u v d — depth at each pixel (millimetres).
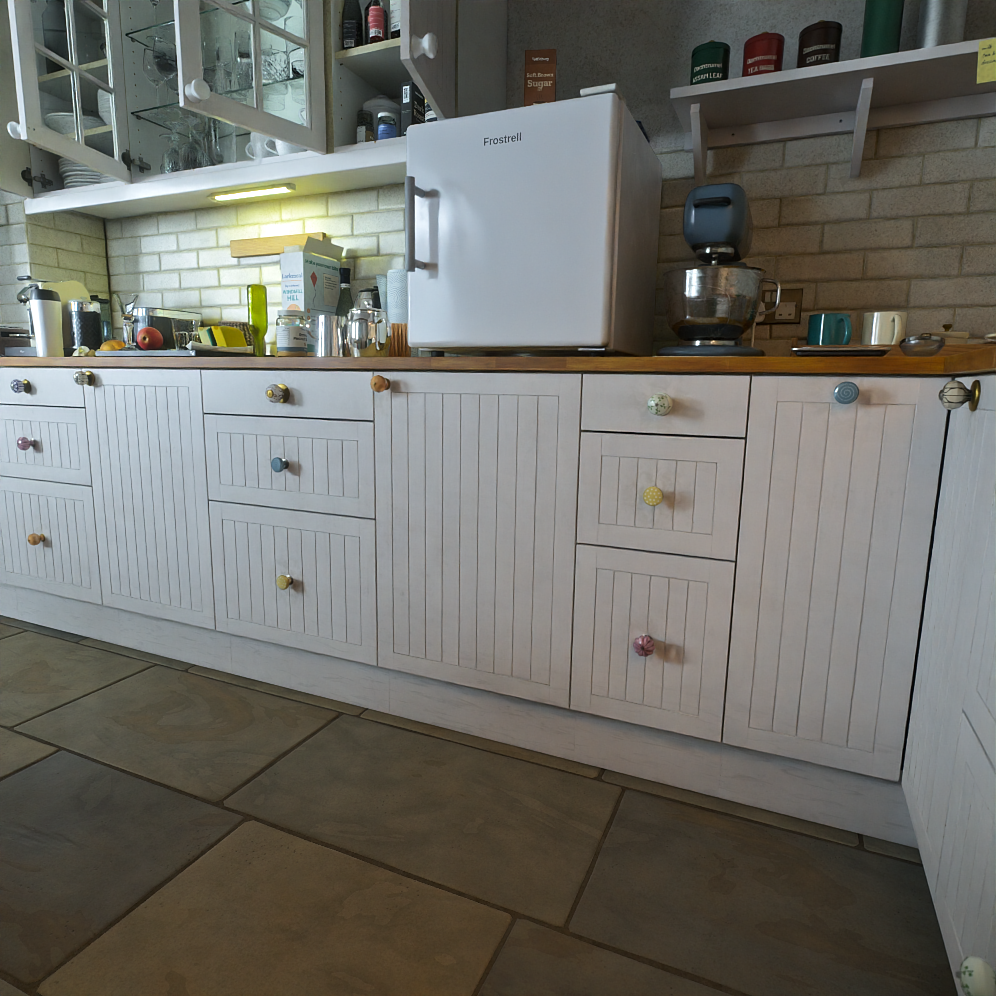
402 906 1089
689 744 1397
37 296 1969
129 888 1118
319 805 1345
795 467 1187
